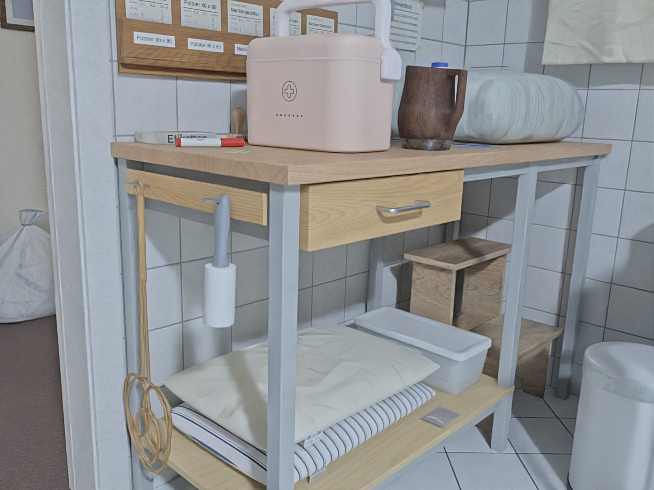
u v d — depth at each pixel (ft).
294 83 3.748
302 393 4.138
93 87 3.874
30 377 6.745
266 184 3.247
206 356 5.019
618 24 5.541
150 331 4.579
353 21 5.588
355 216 3.326
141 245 3.795
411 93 4.142
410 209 3.481
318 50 3.590
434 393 4.999
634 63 5.815
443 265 5.882
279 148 3.933
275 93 3.866
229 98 4.722
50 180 4.209
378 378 4.478
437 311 6.114
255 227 3.366
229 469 4.070
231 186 3.465
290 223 3.016
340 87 3.560
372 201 3.413
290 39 3.736
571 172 6.385
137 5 3.973
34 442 5.476
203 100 4.551
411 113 4.135
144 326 3.911
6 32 8.624
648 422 4.361
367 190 3.362
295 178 2.883
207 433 4.191
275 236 3.039
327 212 3.152
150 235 4.425
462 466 5.313
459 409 4.986
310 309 5.868
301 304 5.760
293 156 3.347
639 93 5.826
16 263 8.257
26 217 8.456
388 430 4.627
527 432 5.912
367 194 3.368
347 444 4.164
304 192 3.060
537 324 6.578
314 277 5.828
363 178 3.370
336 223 3.220
